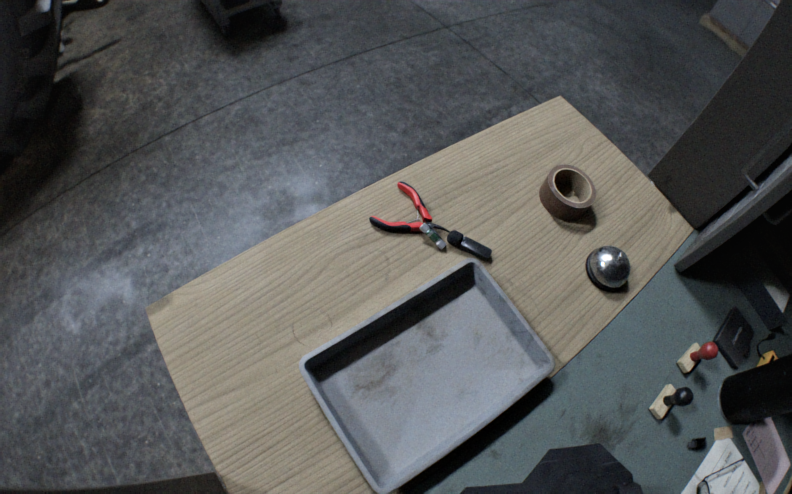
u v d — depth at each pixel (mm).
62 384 1292
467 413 538
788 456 494
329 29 2504
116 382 1339
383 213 692
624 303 642
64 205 1704
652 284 665
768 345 615
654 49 2877
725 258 695
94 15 2649
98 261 1579
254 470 480
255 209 1773
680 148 685
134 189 1780
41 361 1319
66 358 1348
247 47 2367
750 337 605
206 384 530
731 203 678
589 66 2566
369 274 635
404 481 453
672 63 2808
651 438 529
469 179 743
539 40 2656
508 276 652
